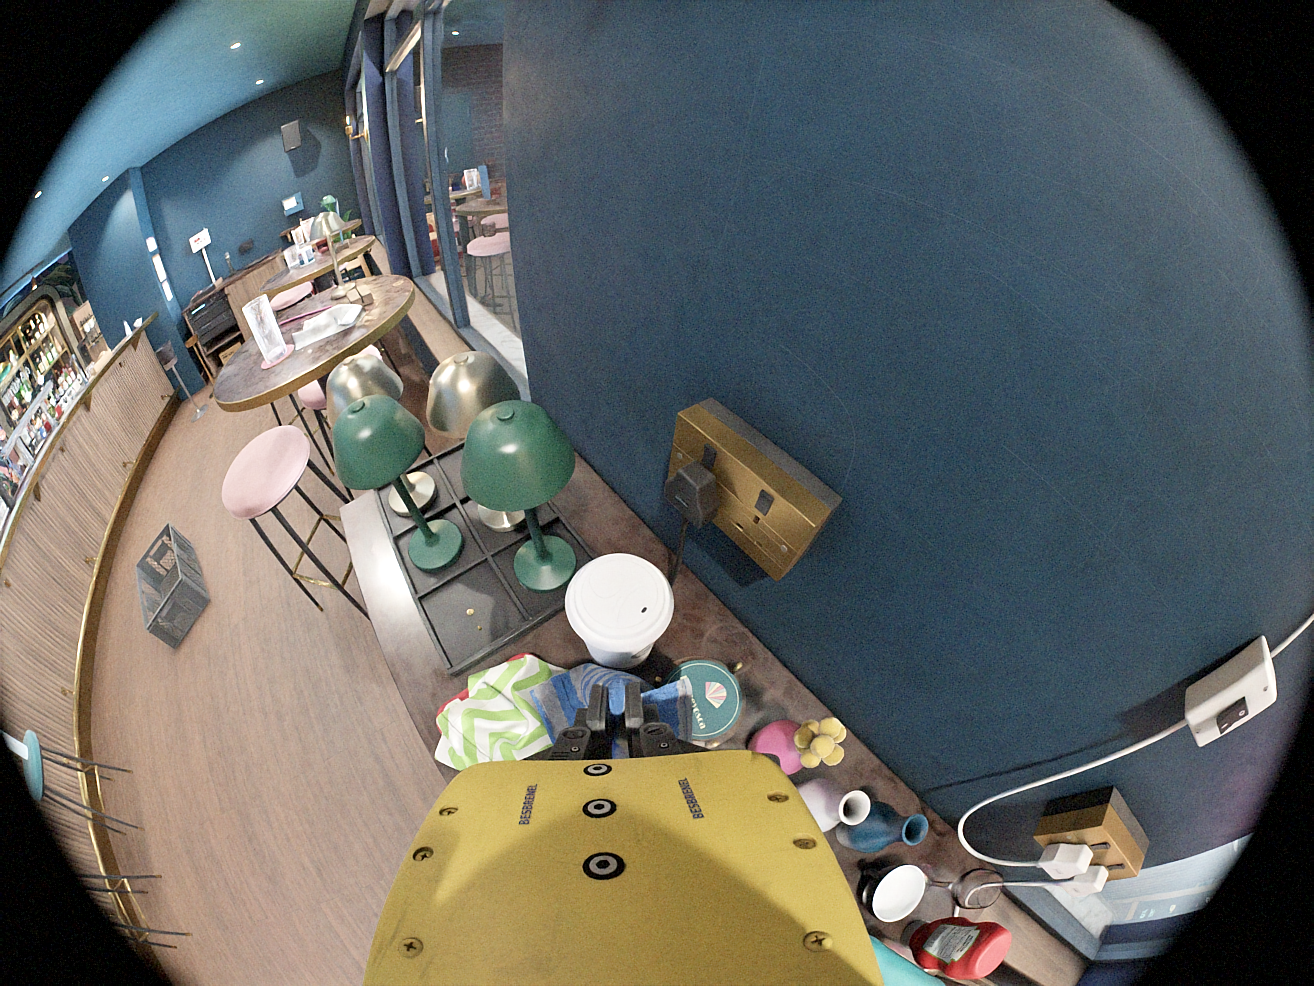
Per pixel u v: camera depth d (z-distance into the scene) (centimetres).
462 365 36.4
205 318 190.5
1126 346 8.2
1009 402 15.3
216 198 142.5
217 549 132.5
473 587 48.7
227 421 197.8
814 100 13.8
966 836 28.2
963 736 25.9
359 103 169.9
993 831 24.0
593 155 28.9
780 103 15.3
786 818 6.8
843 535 30.1
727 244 25.0
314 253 128.6
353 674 113.7
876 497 25.8
